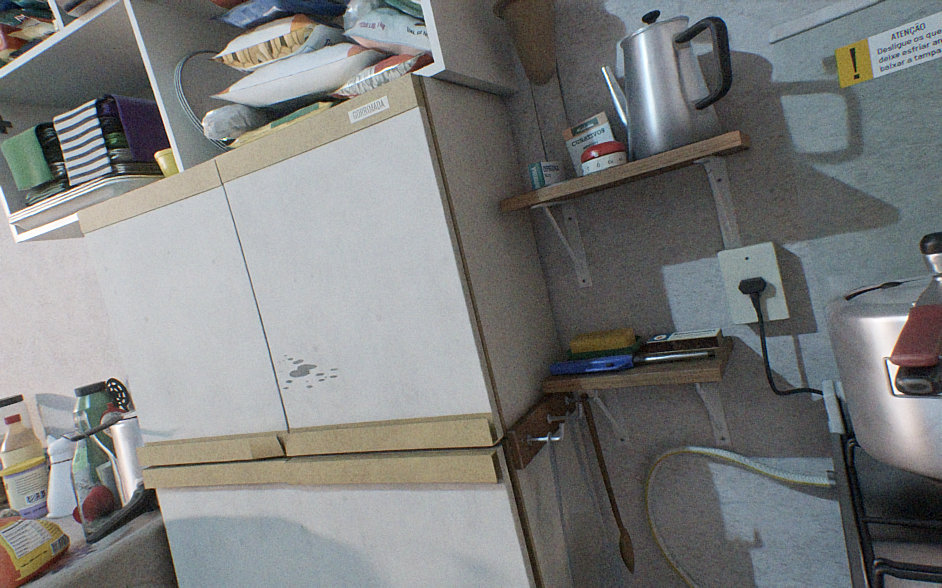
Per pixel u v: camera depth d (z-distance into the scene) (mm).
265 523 1157
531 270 1074
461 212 884
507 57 1076
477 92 1003
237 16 1058
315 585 1115
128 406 1911
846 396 705
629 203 1040
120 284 1249
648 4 976
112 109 1312
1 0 1370
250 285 1068
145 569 1298
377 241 911
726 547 1068
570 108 1062
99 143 1306
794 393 971
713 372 840
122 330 1274
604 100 1032
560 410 1031
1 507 1915
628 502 1140
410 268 889
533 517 911
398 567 990
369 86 928
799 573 1019
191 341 1175
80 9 1208
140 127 1340
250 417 1130
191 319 1163
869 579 560
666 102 842
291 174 973
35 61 1351
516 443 874
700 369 849
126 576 1266
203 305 1139
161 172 1370
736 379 1007
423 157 844
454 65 891
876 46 788
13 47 1381
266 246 1031
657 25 843
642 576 1154
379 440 955
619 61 1010
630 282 1063
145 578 1297
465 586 926
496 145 1034
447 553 933
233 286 1090
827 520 984
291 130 954
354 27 935
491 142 1018
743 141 807
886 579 556
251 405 1123
